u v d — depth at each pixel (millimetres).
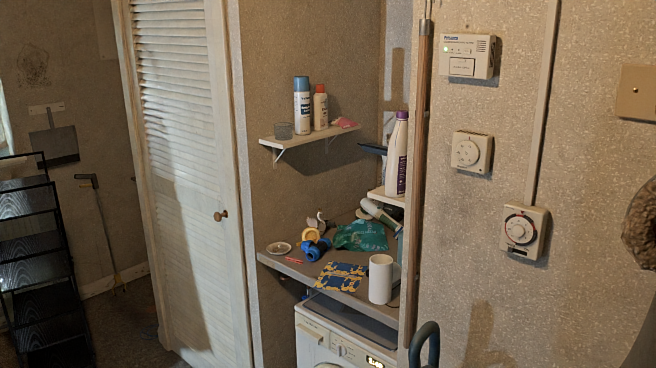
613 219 916
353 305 1509
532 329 1096
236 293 1934
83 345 2597
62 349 2563
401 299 1356
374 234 1868
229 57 1617
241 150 1704
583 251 972
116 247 3221
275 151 1771
